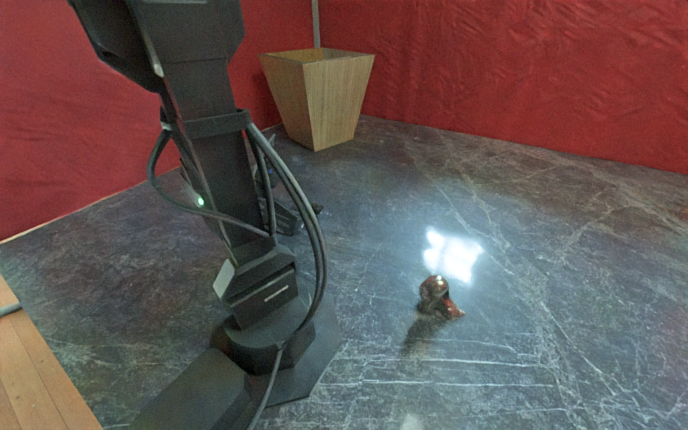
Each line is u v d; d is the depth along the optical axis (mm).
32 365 1079
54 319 452
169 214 683
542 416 340
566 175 828
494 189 767
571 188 768
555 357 397
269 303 356
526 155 942
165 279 517
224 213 251
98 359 399
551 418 338
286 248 356
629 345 410
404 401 354
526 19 839
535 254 563
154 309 465
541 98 920
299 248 582
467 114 1074
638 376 376
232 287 300
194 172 277
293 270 357
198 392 317
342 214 678
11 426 920
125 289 499
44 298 485
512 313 454
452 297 481
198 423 293
